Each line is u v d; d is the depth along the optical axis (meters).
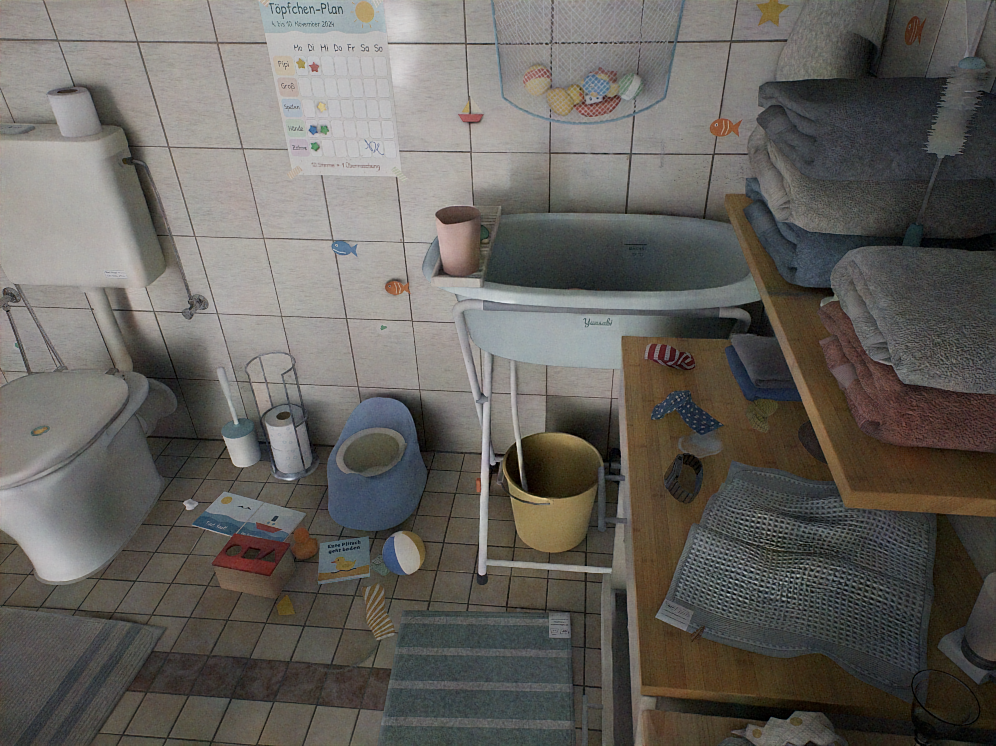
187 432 2.491
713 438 1.123
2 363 2.400
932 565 0.904
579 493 1.890
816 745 0.699
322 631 1.843
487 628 1.832
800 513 0.966
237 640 1.828
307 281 2.098
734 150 1.760
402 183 1.897
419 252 2.006
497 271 1.829
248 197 1.968
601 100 1.681
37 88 1.863
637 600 0.871
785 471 1.035
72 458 1.792
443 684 1.707
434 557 2.037
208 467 2.381
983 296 0.670
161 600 1.940
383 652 1.788
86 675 1.755
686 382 1.251
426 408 2.319
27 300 2.177
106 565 2.043
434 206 1.924
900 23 1.210
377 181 1.902
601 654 1.692
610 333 1.543
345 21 1.688
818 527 0.929
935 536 0.944
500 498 2.229
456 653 1.774
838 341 0.765
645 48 1.654
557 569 1.925
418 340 2.173
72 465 1.802
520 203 1.893
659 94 1.706
